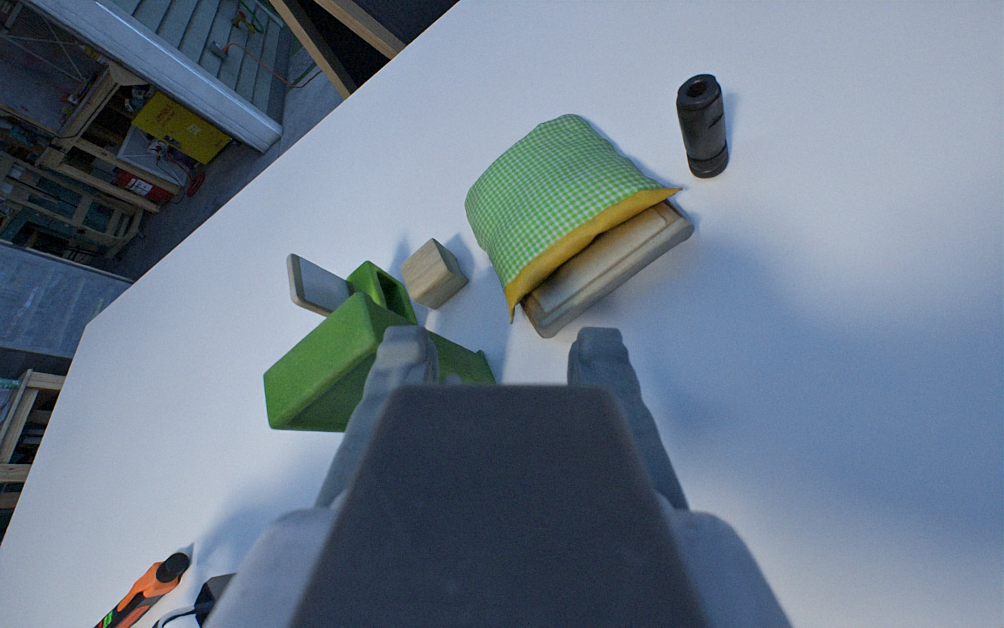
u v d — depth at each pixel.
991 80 0.172
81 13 2.105
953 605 0.128
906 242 0.167
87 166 4.270
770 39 0.234
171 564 0.332
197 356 0.483
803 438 0.162
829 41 0.215
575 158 0.239
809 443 0.160
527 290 0.221
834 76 0.207
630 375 0.119
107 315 0.748
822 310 0.174
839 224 0.182
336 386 0.173
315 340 0.174
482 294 0.280
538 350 0.240
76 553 0.462
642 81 0.274
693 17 0.271
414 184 0.373
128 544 0.409
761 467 0.165
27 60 3.076
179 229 3.396
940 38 0.188
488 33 0.401
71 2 2.060
